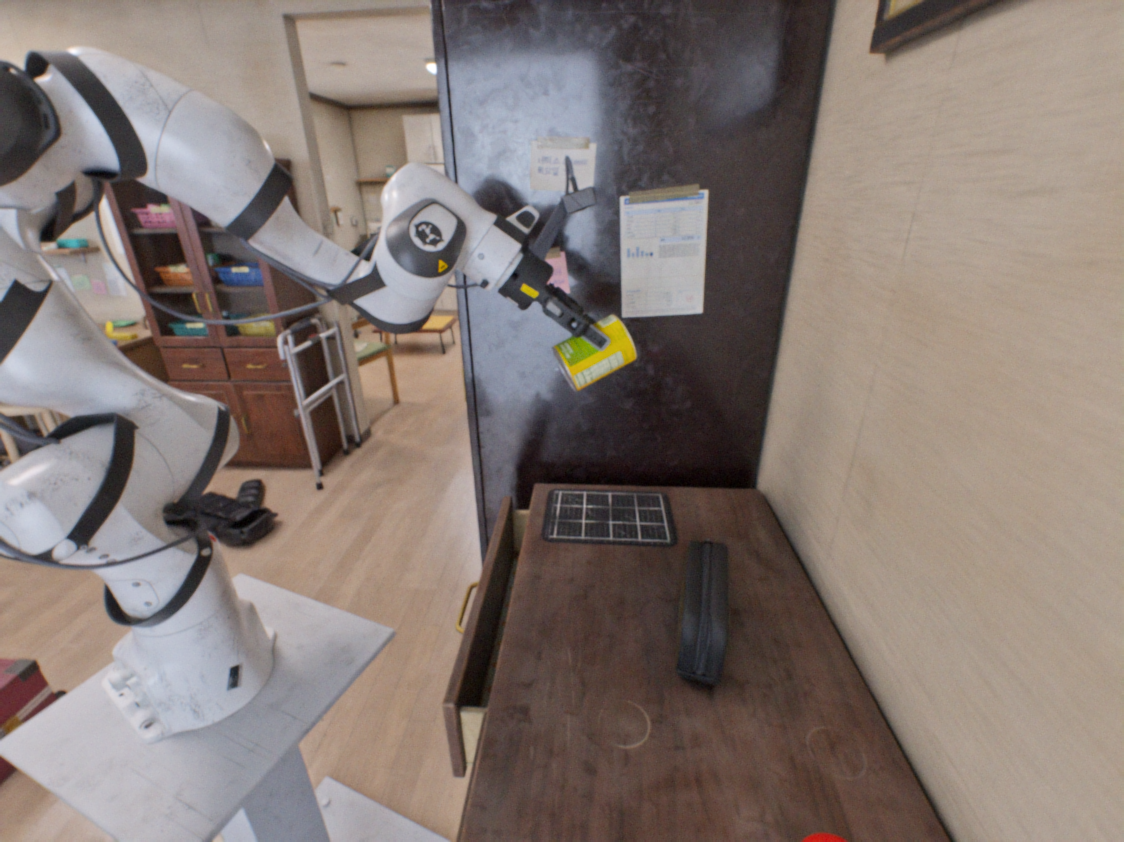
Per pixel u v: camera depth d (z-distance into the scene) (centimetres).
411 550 220.8
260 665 70.5
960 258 50.1
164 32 236.5
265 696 68.8
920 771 54.9
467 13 81.2
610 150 87.3
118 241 278.2
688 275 94.4
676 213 90.4
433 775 135.4
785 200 88.1
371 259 65.0
